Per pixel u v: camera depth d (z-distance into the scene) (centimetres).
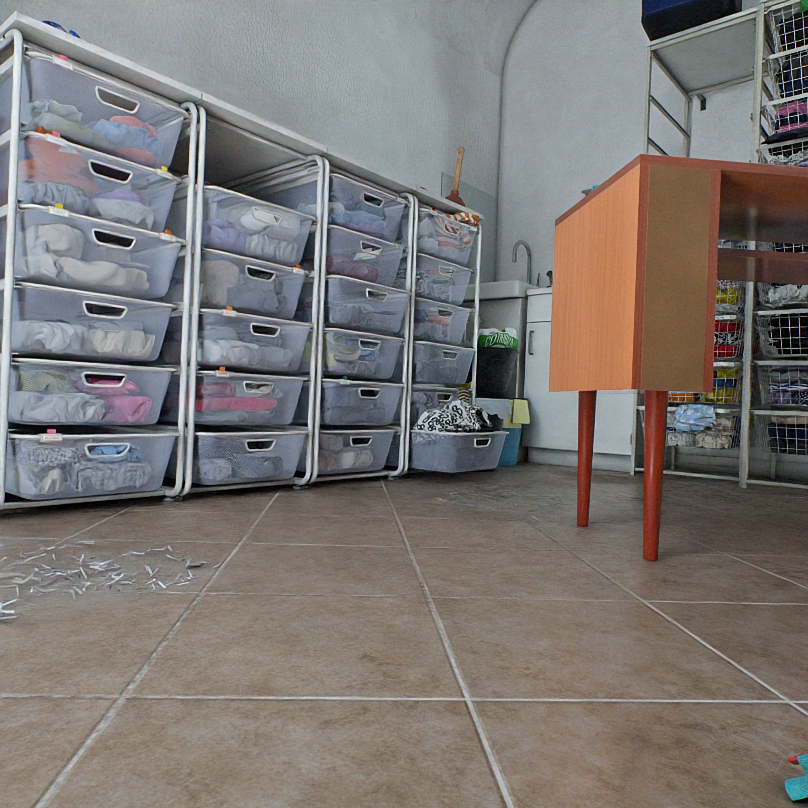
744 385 253.5
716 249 118.2
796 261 142.0
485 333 298.8
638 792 47.6
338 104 298.3
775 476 288.4
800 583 109.4
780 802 47.1
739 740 55.8
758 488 249.9
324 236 197.5
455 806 45.1
